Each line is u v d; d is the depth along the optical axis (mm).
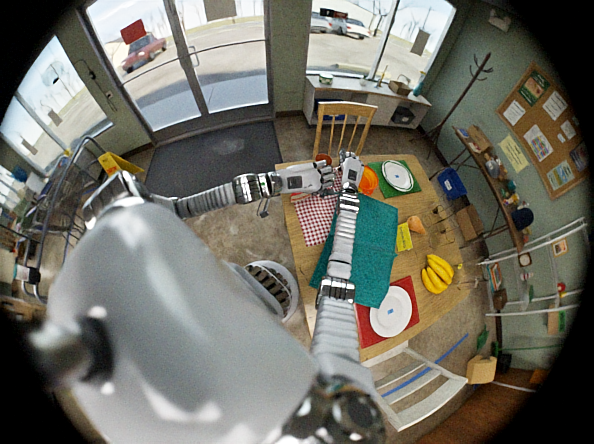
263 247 1341
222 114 1861
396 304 499
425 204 696
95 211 119
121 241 70
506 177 864
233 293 133
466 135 1061
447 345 906
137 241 79
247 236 1374
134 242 77
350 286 353
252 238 1368
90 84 650
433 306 491
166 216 140
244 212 1463
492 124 891
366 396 92
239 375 56
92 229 67
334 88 1416
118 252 65
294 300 969
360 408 77
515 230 636
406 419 209
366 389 111
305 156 1752
